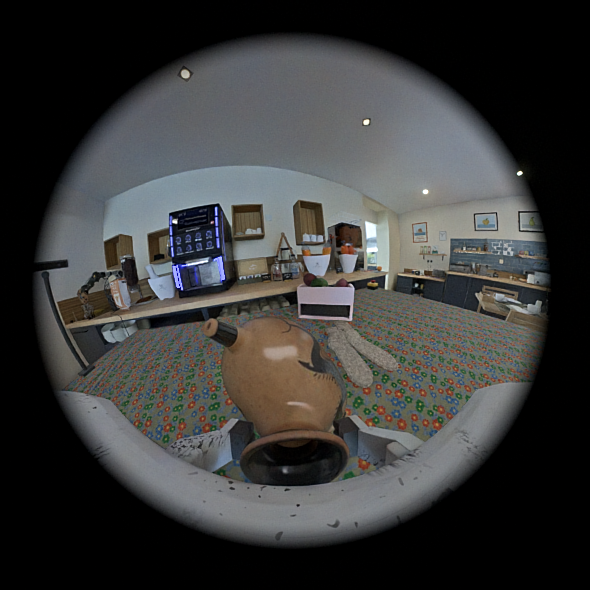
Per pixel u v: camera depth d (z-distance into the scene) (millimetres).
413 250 2188
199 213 573
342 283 501
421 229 1818
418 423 65
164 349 280
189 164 669
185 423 94
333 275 1122
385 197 1664
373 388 164
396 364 192
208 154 650
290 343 67
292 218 1386
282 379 52
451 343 166
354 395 162
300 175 1265
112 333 322
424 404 86
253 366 55
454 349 144
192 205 918
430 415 64
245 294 677
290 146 779
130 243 649
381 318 419
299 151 858
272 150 818
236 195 1079
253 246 1303
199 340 365
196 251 627
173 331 409
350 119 381
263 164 1032
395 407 110
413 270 2237
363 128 440
